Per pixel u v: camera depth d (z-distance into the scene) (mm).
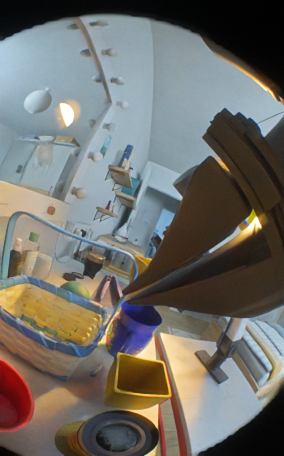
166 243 59
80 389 195
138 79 674
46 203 487
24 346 172
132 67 503
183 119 1406
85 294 405
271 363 403
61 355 165
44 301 306
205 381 290
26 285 305
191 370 350
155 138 2208
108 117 573
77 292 393
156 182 3262
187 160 2406
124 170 1009
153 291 77
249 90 321
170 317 2428
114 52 214
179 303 60
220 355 345
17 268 397
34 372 193
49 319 298
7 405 94
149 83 900
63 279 622
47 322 297
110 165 1022
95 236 1539
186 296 57
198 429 99
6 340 179
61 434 83
